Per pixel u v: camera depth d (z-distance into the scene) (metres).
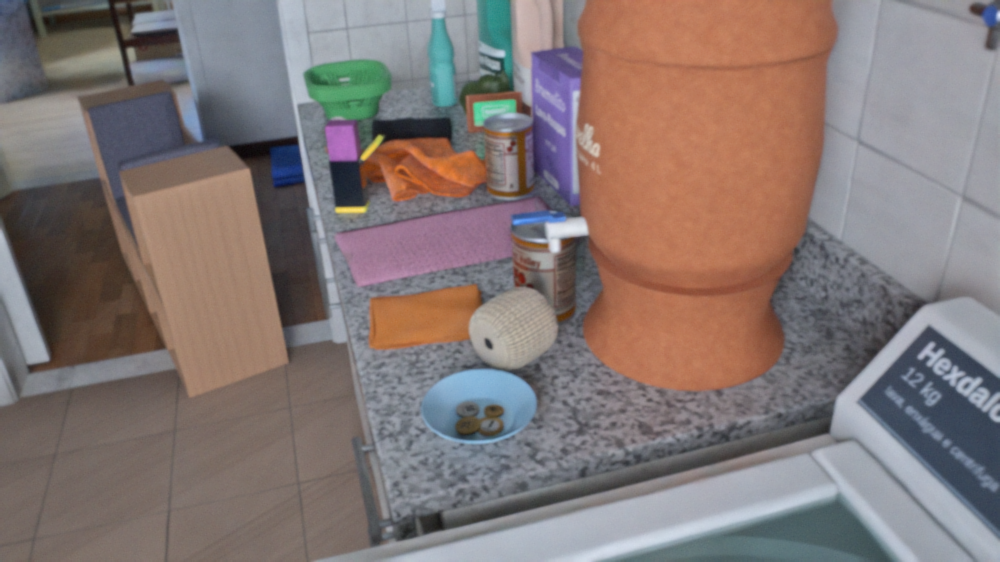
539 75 1.223
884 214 0.856
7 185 3.600
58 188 3.660
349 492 1.950
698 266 0.748
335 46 2.101
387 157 1.311
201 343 2.243
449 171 1.282
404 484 0.729
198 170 2.122
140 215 2.016
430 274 1.052
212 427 2.176
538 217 0.809
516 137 1.190
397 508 0.713
